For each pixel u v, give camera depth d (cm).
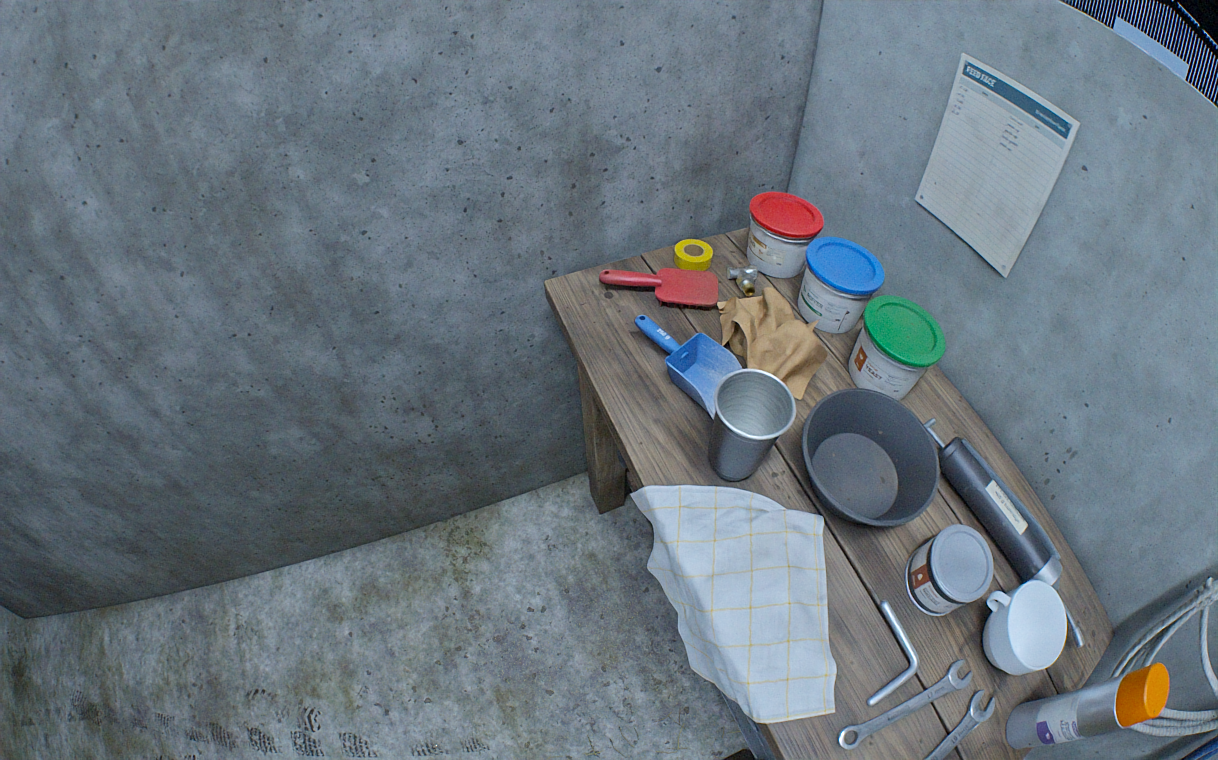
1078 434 47.9
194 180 50.2
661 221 94.3
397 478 120.8
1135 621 34.8
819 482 54.0
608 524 146.2
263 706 99.7
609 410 70.1
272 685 105.0
